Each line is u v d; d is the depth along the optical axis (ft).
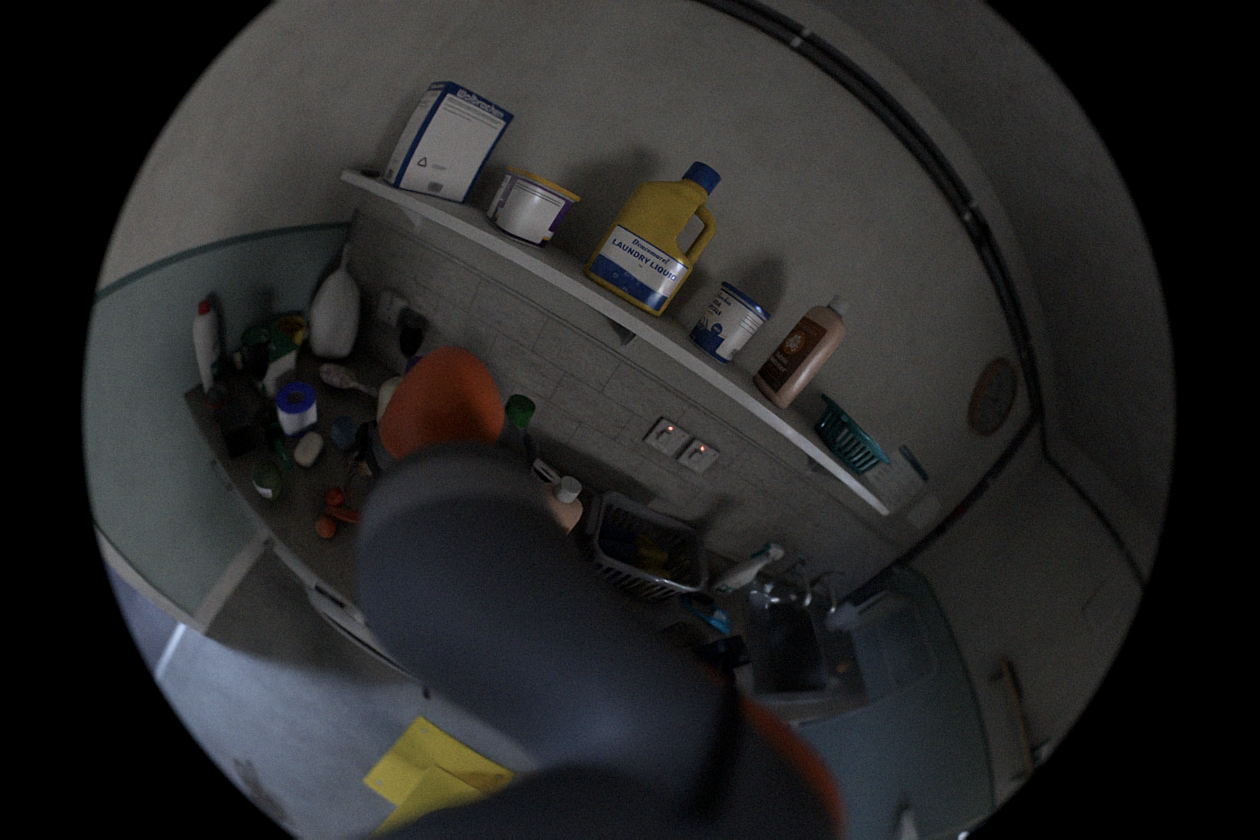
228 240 0.687
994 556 2.517
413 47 0.888
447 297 2.266
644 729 0.243
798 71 1.149
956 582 3.024
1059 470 1.677
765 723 0.263
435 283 2.213
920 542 3.199
